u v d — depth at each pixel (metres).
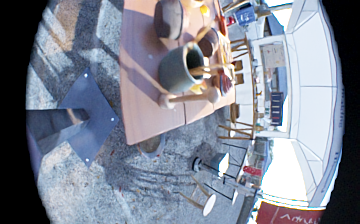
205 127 1.562
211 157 1.739
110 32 0.556
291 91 0.972
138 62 0.124
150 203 0.855
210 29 0.171
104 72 0.567
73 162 0.324
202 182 1.555
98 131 0.529
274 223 0.361
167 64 0.124
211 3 0.301
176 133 1.135
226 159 1.729
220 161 1.571
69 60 0.294
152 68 0.141
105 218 0.436
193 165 1.306
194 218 1.442
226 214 3.497
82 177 0.367
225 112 2.168
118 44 0.636
